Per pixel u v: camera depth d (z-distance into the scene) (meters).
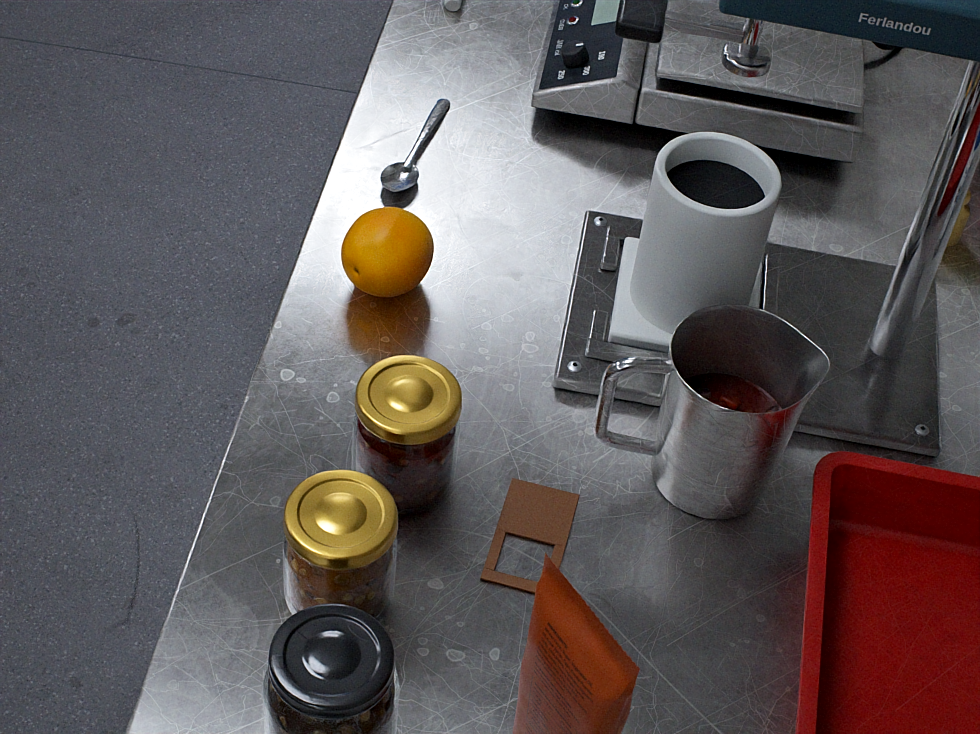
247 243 2.483
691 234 1.057
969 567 1.033
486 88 1.340
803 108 1.277
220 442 2.211
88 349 2.308
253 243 2.484
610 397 1.012
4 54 2.763
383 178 1.241
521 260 1.202
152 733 0.910
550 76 1.307
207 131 2.659
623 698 0.756
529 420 1.095
